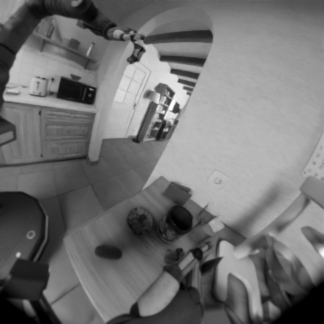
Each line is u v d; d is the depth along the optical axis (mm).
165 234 193
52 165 872
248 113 311
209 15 390
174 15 621
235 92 343
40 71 741
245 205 271
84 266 82
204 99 427
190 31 1065
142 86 2283
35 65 667
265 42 243
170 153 516
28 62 593
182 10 536
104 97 1041
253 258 133
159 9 643
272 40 222
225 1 319
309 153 150
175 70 2688
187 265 56
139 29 787
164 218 223
